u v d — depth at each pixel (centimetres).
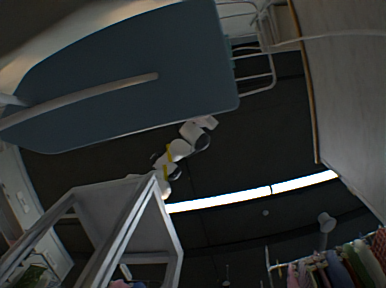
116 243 44.0
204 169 361.7
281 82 311.1
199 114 69.7
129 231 51.3
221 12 106.6
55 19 54.4
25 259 199.0
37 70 68.7
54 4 44.7
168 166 145.0
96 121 73.0
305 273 129.1
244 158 351.0
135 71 67.1
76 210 81.7
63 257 274.2
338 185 352.0
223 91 67.0
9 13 34.9
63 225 433.6
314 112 67.2
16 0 31.7
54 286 195.7
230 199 291.6
